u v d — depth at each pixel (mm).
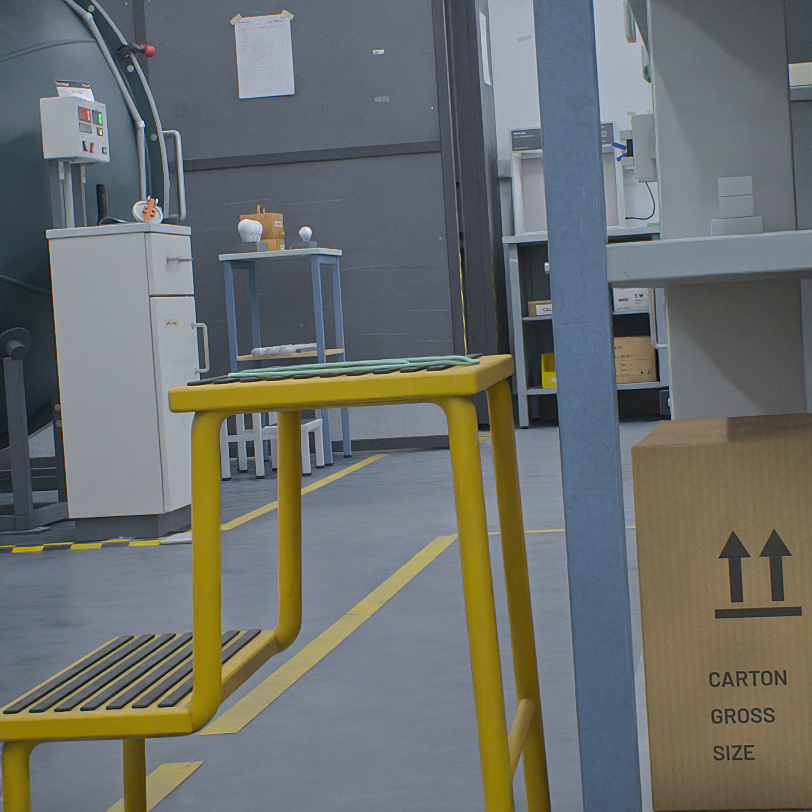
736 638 1557
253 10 7731
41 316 5518
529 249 9139
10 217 5354
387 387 1515
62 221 5180
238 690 2955
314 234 7743
